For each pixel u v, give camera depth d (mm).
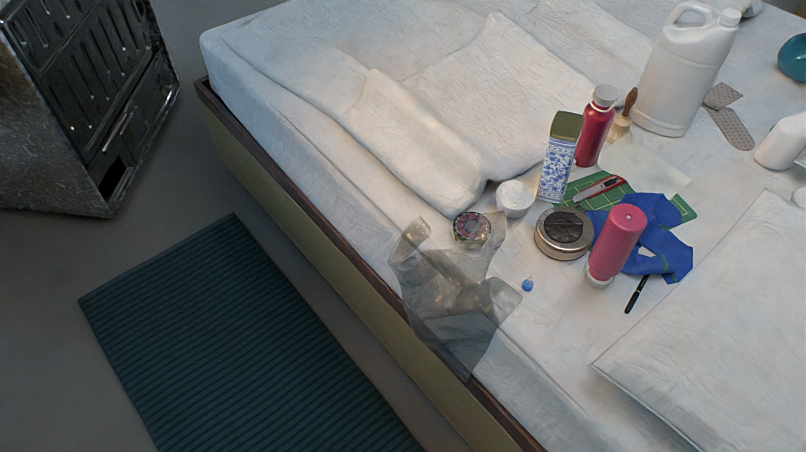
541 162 1530
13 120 1802
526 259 1347
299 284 2041
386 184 1486
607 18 1731
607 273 1236
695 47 1364
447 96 1617
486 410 1413
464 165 1391
